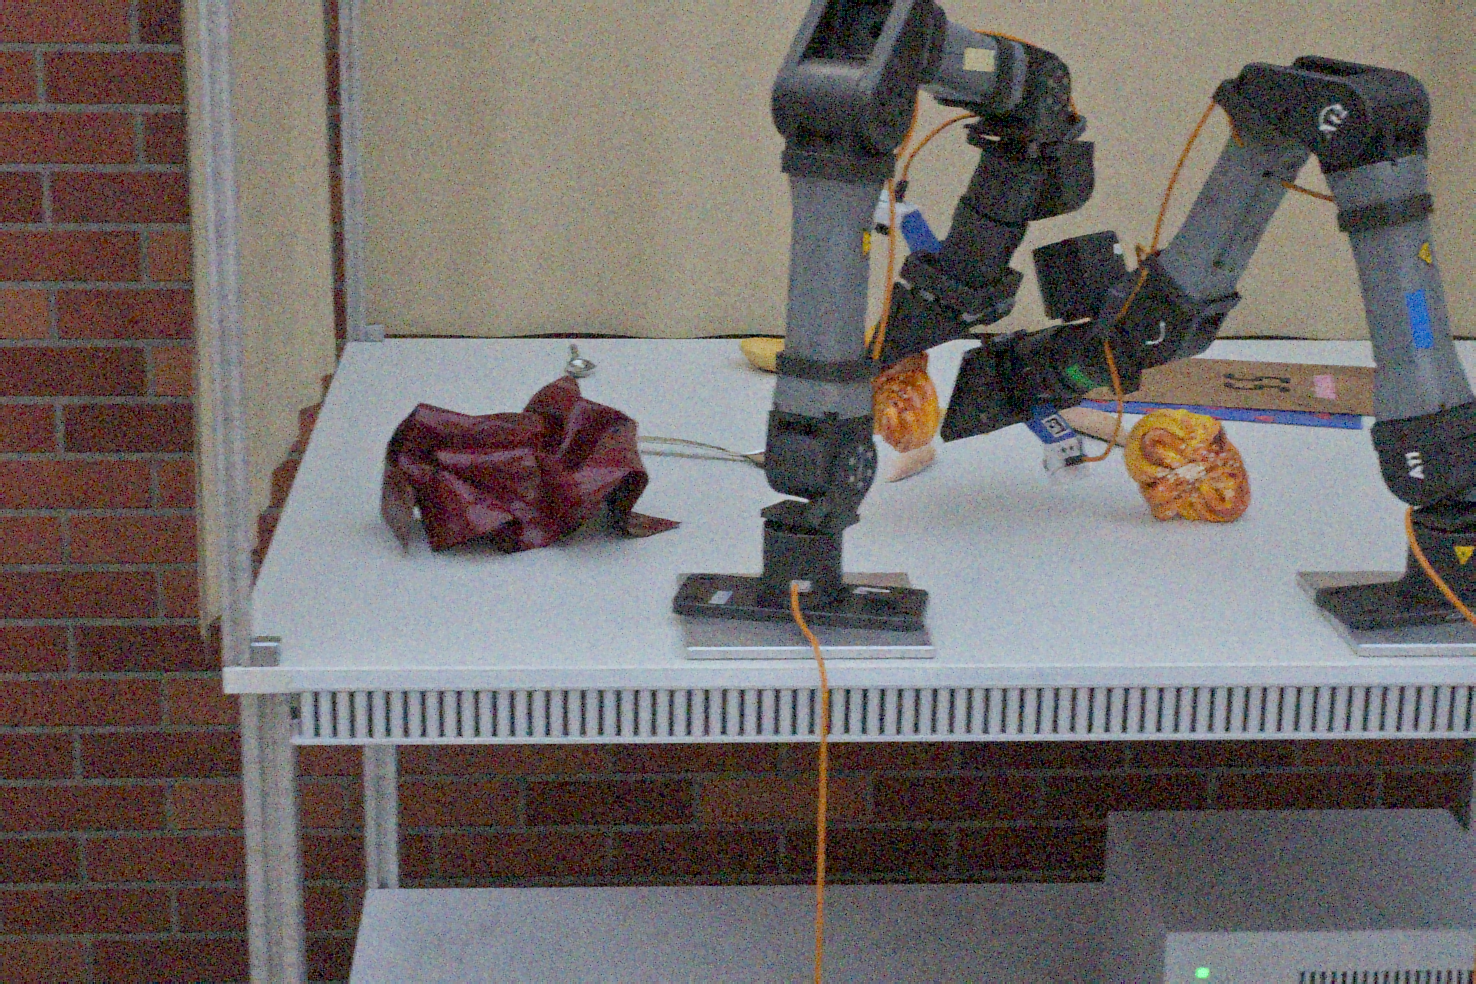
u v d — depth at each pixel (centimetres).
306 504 233.8
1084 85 296.0
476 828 332.8
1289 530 230.4
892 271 199.9
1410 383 203.1
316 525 227.8
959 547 224.3
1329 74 211.1
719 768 332.7
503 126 292.4
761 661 196.4
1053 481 231.3
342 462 247.1
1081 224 300.0
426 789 331.0
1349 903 259.9
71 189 308.8
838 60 197.4
